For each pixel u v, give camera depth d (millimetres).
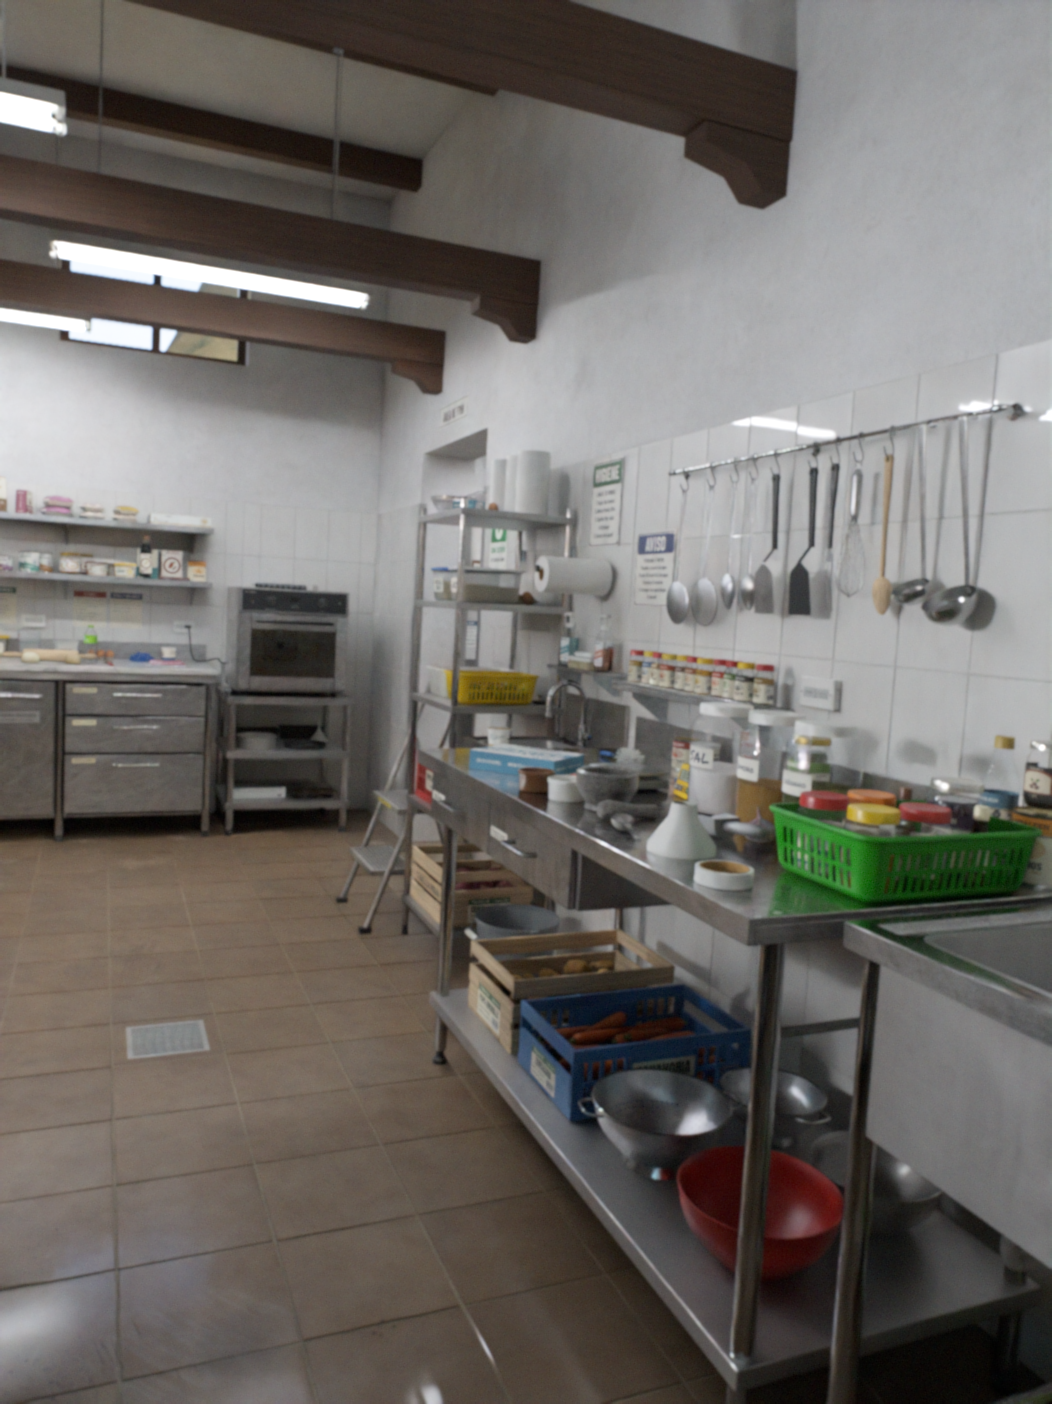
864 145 2294
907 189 2168
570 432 3713
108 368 5637
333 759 6325
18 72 4779
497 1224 2174
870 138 2276
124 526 5485
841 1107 2300
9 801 5072
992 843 1559
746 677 2510
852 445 2307
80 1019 3085
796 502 2490
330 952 3789
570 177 3755
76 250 3879
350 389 6148
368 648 6341
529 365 4085
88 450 5639
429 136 5251
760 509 2626
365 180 5503
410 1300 1922
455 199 4998
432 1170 2368
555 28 2278
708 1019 2804
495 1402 1686
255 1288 1932
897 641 2168
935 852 1519
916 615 2116
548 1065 2325
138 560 5694
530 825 2154
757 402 2652
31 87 2744
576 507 3646
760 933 1413
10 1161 2310
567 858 1982
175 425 5796
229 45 4484
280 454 6030
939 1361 1837
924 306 2116
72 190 3360
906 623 2142
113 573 5635
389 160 5462
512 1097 2338
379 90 4807
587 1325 1881
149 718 5283
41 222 3398
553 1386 1728
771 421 2589
